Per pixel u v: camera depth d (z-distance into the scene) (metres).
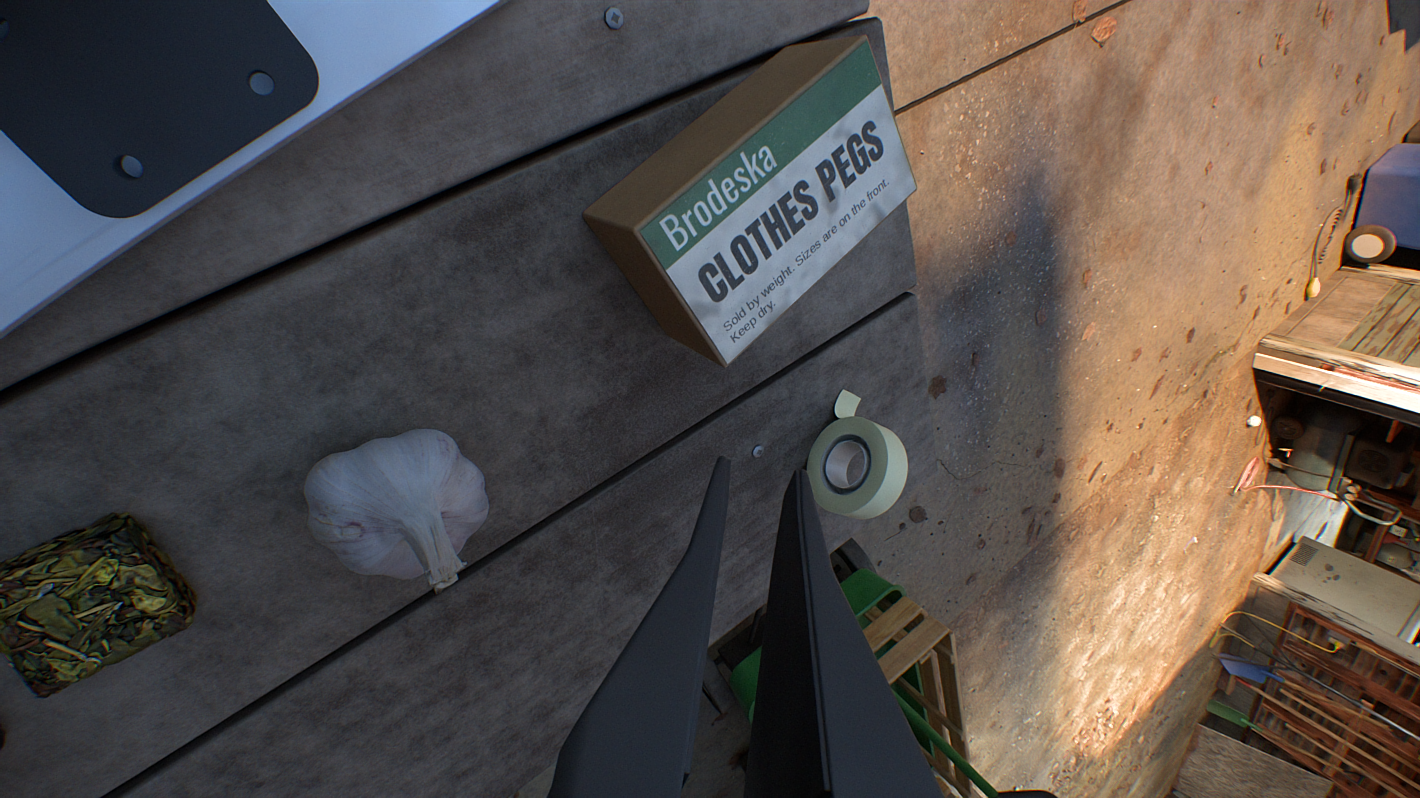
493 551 0.297
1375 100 2.720
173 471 0.213
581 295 0.268
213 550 0.228
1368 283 3.034
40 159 0.152
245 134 0.171
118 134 0.158
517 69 0.225
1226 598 4.300
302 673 0.267
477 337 0.252
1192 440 2.899
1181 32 1.767
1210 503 3.370
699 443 0.329
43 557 0.191
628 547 0.329
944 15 1.312
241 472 0.224
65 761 0.225
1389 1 2.494
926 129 1.395
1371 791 4.542
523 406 0.272
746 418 0.340
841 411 0.374
